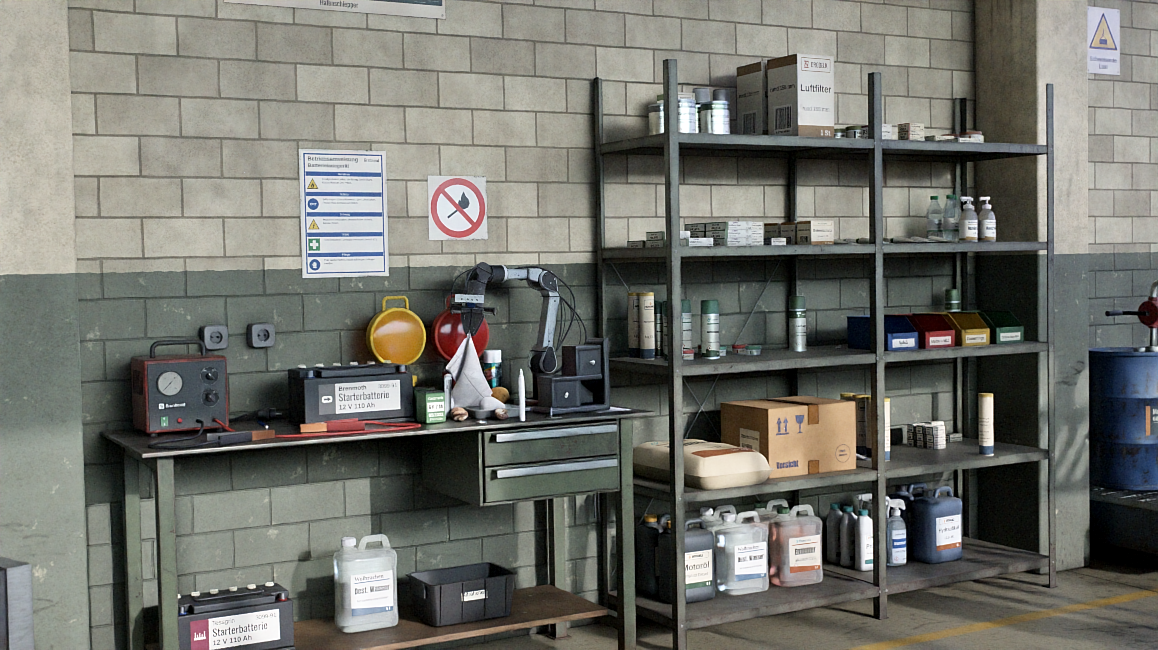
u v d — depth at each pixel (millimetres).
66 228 3764
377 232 4568
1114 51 6276
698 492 4606
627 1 5018
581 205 4948
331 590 4527
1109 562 5861
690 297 5188
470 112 4725
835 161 5510
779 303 5393
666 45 5105
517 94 4811
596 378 4417
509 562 4845
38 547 3751
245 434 3789
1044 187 5596
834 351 5118
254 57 4356
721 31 5224
